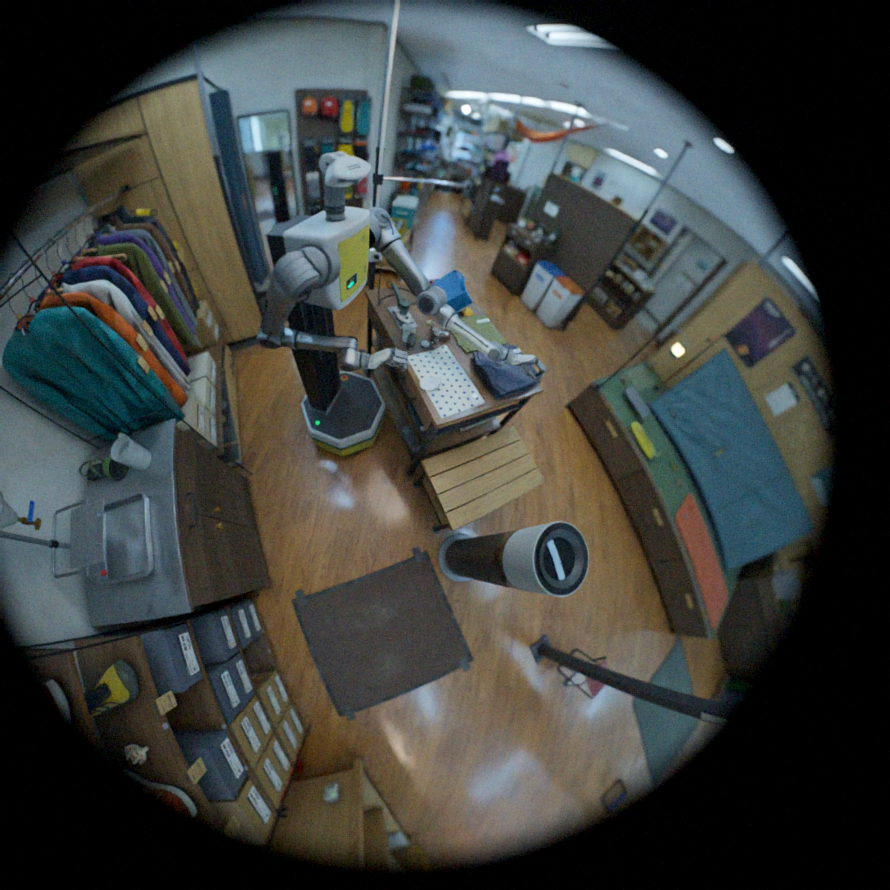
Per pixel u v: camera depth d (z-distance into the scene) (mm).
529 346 2517
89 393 541
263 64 607
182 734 374
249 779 353
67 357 410
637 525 1609
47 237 344
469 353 1191
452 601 1360
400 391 1524
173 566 570
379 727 944
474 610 1342
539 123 2618
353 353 927
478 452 1343
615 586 1443
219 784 266
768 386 932
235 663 732
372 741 892
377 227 733
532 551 648
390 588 1362
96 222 603
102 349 490
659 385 1886
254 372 1941
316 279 579
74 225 345
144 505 597
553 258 2481
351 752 839
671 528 1296
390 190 2496
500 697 1070
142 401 730
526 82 1097
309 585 1313
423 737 926
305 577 1331
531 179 4351
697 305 2481
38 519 265
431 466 1276
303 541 1427
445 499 1206
